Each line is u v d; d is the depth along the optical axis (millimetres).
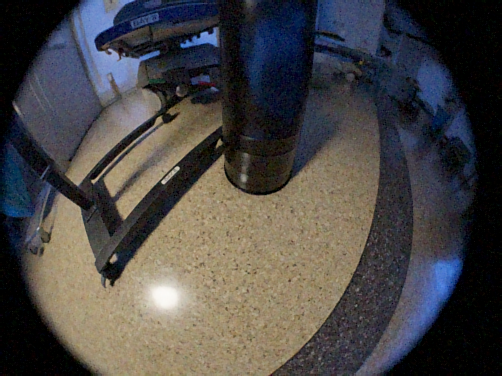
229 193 436
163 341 173
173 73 583
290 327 206
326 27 1718
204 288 279
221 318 232
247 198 424
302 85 190
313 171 474
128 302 226
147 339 165
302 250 324
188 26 327
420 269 161
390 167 479
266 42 130
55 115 426
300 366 120
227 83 216
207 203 419
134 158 565
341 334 157
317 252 315
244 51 150
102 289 227
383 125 769
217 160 519
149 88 730
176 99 960
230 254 331
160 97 730
